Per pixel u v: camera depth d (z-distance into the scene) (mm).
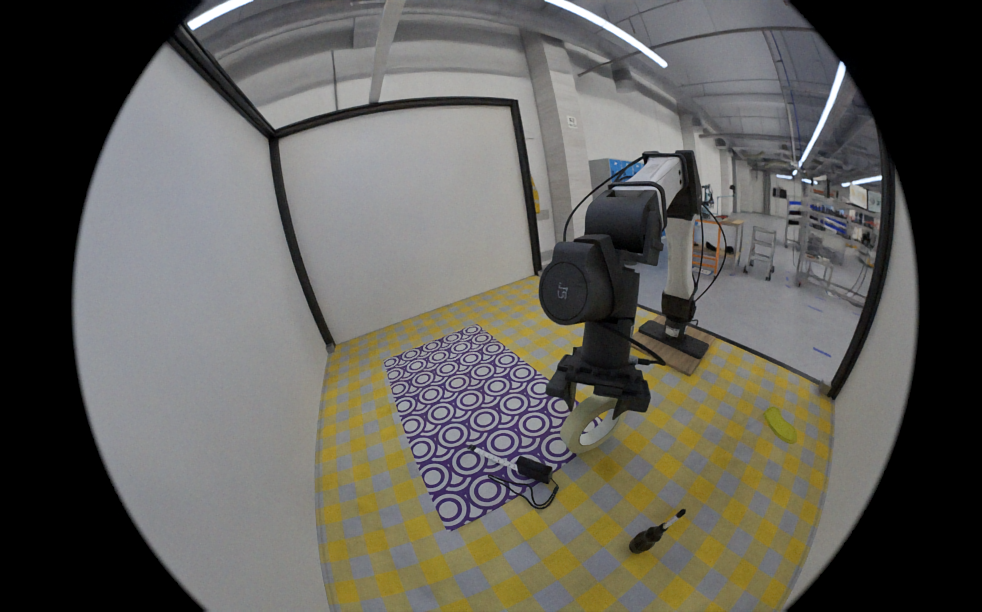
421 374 614
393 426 460
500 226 1031
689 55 2318
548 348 642
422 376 606
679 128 5219
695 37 1204
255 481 171
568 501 277
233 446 166
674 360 479
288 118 1669
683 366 453
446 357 671
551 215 3843
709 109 4829
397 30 1762
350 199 718
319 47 1412
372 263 827
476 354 665
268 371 341
